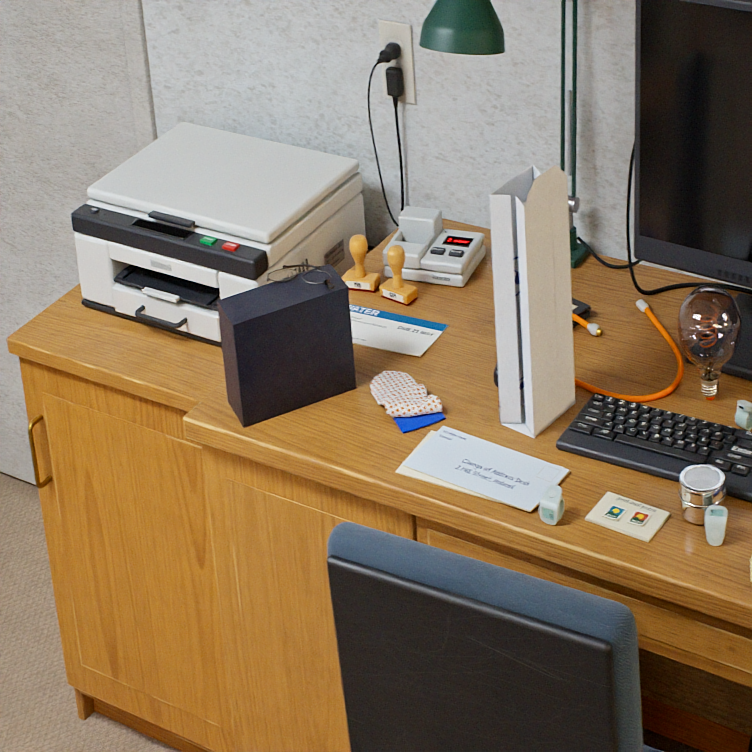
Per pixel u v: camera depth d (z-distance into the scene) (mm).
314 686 2926
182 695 3397
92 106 3798
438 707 2208
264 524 2871
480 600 2121
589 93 3085
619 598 2503
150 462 3234
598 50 3048
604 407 2729
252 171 3332
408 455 2716
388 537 2202
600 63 3054
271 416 2839
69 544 3448
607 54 3040
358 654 2248
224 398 2902
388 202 3417
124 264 3345
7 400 4285
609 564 2467
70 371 3258
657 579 2428
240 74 3528
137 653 3435
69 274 4012
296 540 2840
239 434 2813
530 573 2583
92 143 3834
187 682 3376
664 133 2806
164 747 3554
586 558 2487
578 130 3122
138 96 3688
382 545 2194
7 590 4021
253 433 2811
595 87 3074
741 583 2392
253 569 2920
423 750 2252
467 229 3277
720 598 2379
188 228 3231
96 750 3568
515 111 3184
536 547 2533
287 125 3500
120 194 3314
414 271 3133
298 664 2932
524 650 2095
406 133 3339
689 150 2787
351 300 3113
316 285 2837
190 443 3157
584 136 3119
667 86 2781
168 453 3199
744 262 2782
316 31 3384
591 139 3112
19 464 4338
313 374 2846
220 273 3159
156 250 3229
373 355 2959
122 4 3634
